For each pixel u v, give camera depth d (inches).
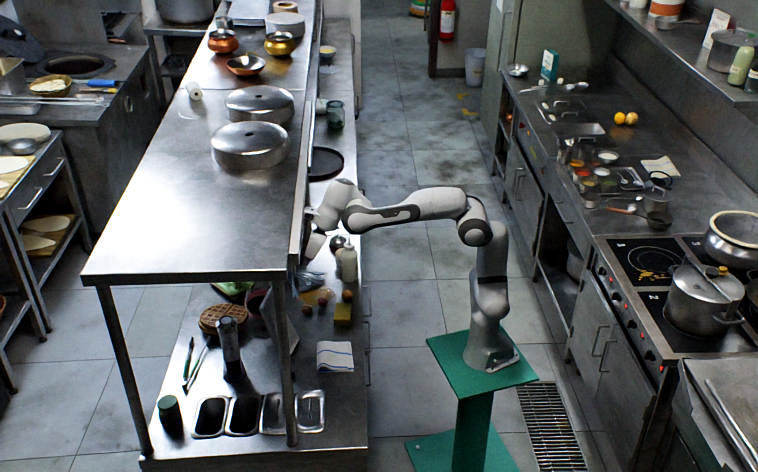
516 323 152.40
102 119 157.38
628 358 108.89
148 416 129.19
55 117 154.89
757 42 117.58
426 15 325.98
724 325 95.64
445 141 229.70
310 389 90.46
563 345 146.79
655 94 166.37
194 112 97.41
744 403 87.19
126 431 126.36
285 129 93.49
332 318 102.42
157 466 81.89
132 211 75.08
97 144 158.19
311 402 86.82
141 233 71.55
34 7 191.13
